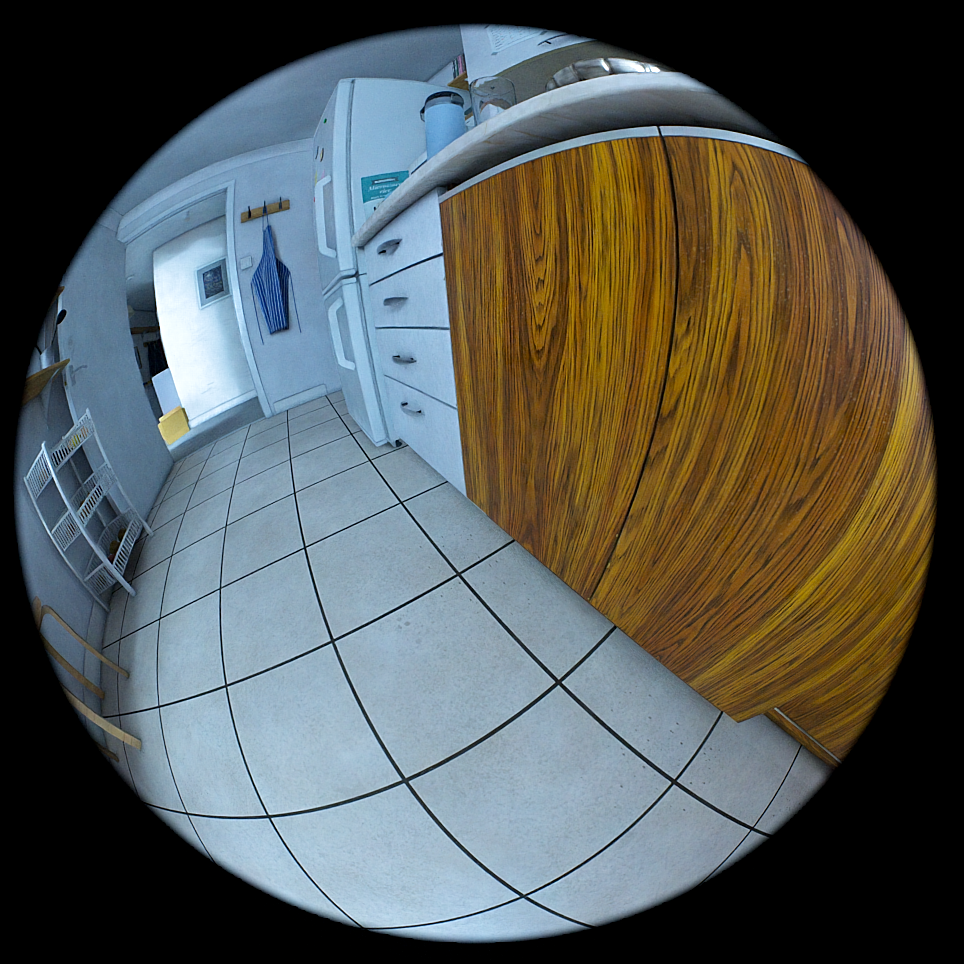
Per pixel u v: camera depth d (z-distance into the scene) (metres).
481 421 0.529
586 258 0.220
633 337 0.229
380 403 1.034
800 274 0.060
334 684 0.432
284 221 1.084
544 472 0.438
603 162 0.128
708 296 0.146
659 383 0.229
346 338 0.894
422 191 0.325
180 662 0.365
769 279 0.089
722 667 0.235
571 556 0.461
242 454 1.326
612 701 0.380
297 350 1.716
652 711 0.341
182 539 0.755
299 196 1.011
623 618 0.397
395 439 1.137
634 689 0.389
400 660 0.487
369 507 0.879
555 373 0.337
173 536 0.766
